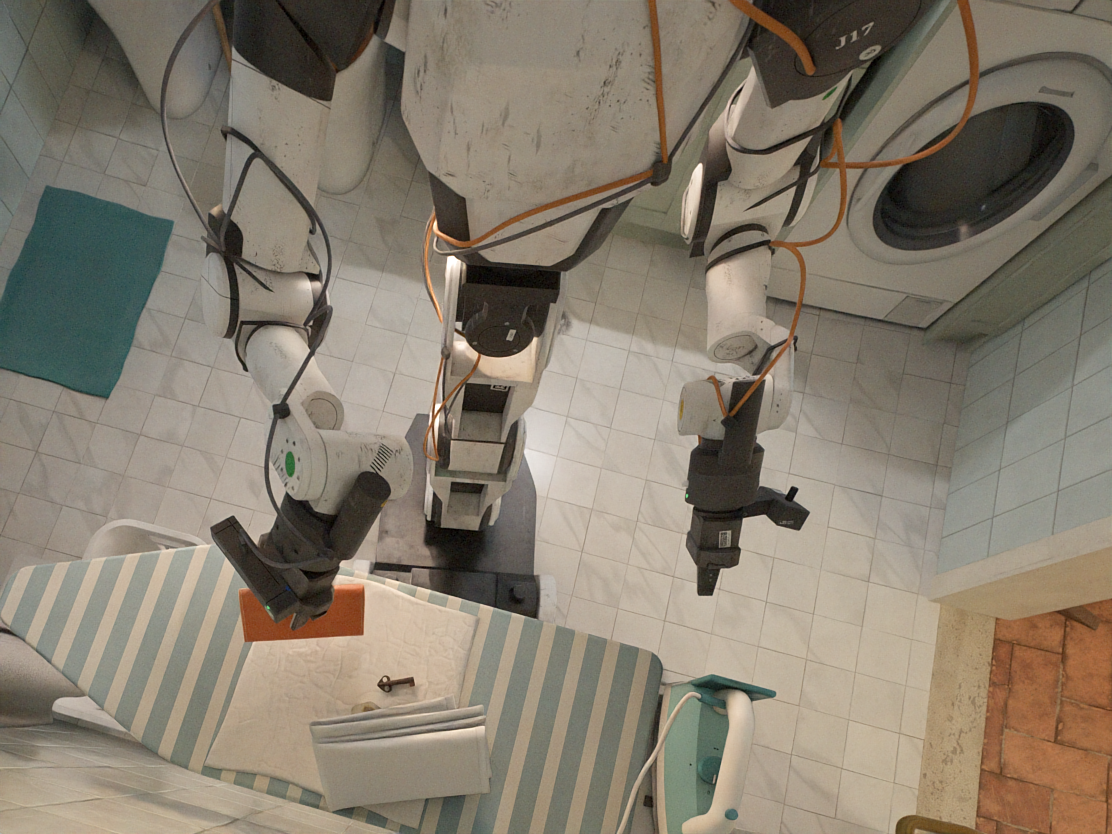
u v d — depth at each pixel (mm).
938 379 1933
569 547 1819
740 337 724
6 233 1999
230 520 620
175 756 829
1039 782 1705
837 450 1886
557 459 1872
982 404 1838
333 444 525
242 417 1889
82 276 1968
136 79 2114
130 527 1543
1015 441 1690
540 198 568
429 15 453
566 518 1836
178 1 1829
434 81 487
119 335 1928
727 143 668
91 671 849
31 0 1921
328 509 565
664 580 1803
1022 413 1698
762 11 474
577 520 1835
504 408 1066
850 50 491
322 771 780
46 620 862
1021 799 1695
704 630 1775
